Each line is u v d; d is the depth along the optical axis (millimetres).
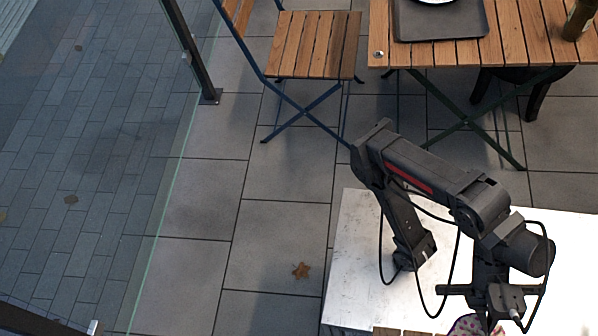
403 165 765
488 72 1941
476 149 1997
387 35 1400
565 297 1044
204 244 1928
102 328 1479
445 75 2228
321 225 1905
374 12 1458
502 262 724
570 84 2109
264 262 1853
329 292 1116
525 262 647
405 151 782
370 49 1379
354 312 1085
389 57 1367
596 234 1108
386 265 1133
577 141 1956
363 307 1088
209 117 2280
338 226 1202
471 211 669
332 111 2203
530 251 643
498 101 1544
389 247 1155
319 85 2297
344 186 1985
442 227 1165
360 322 1071
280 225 1929
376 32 1412
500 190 674
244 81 2375
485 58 1305
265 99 2295
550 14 1358
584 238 1107
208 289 1825
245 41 2527
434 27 1387
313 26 1857
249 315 1751
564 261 1085
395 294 1094
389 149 797
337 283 1125
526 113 2021
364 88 2251
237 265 1861
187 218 2002
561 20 1341
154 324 1780
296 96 2279
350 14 1865
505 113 2073
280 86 2326
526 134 2004
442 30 1377
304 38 1828
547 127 2009
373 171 870
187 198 2055
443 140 2042
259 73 1722
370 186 922
